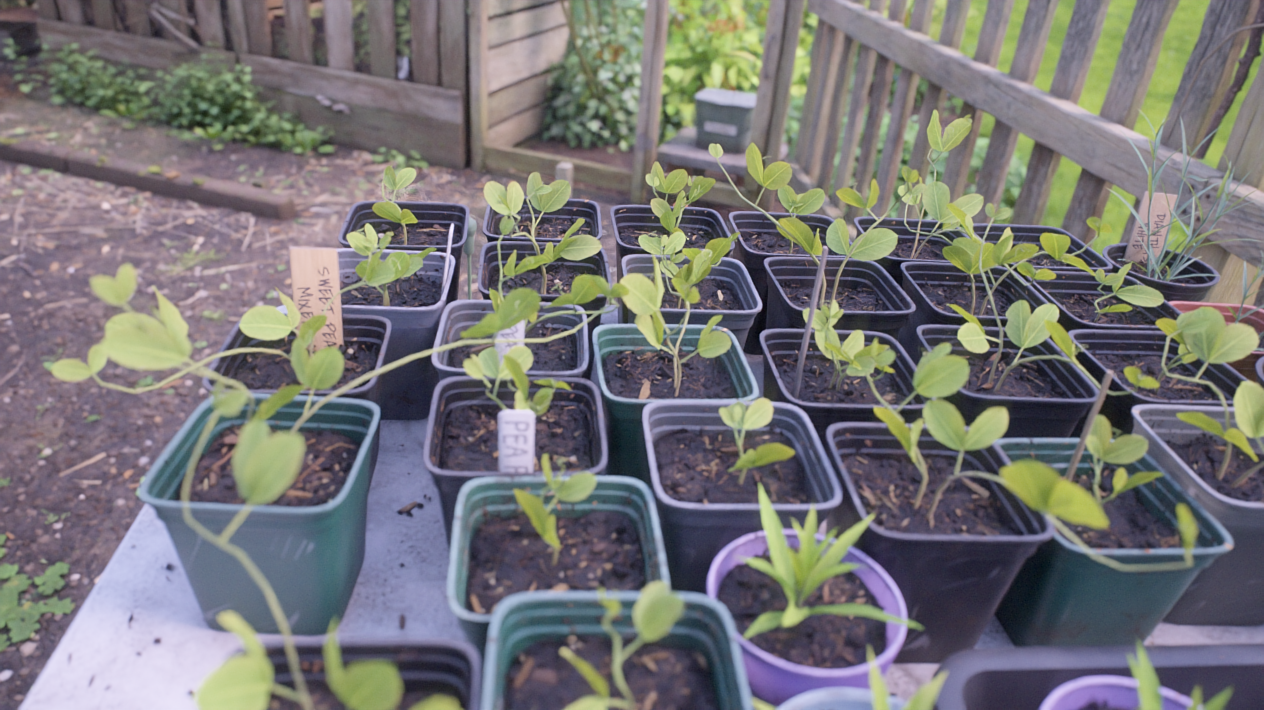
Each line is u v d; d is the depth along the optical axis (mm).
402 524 480
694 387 501
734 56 3824
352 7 3479
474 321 543
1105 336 562
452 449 437
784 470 436
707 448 444
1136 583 398
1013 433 497
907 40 1945
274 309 464
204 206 2801
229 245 2552
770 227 699
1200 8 7723
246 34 3372
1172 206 698
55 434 1728
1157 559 386
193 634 405
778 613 351
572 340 535
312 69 3306
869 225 705
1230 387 526
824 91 2579
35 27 4385
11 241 2473
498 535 388
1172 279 701
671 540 399
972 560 380
